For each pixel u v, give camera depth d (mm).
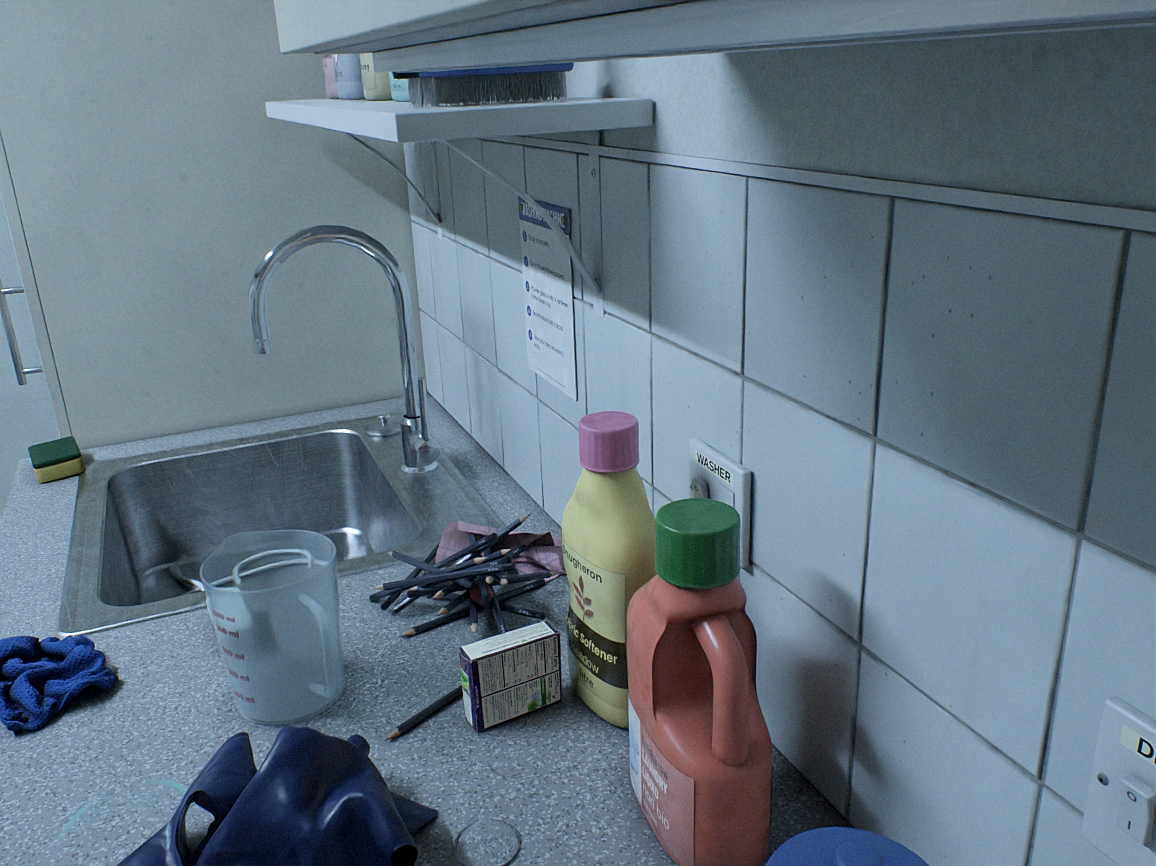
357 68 1253
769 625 772
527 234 1120
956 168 516
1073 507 480
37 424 2501
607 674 815
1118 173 431
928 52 520
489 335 1335
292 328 1613
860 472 631
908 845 653
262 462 1534
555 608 1021
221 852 666
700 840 656
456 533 1119
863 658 664
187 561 1523
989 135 493
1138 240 423
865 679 666
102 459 1490
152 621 1030
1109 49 424
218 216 1515
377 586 1019
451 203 1395
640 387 917
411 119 728
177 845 692
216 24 1433
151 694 906
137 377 1540
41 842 733
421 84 801
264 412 1637
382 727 846
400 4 321
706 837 653
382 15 345
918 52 527
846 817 719
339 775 691
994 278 501
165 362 1549
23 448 2505
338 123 932
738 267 724
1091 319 452
